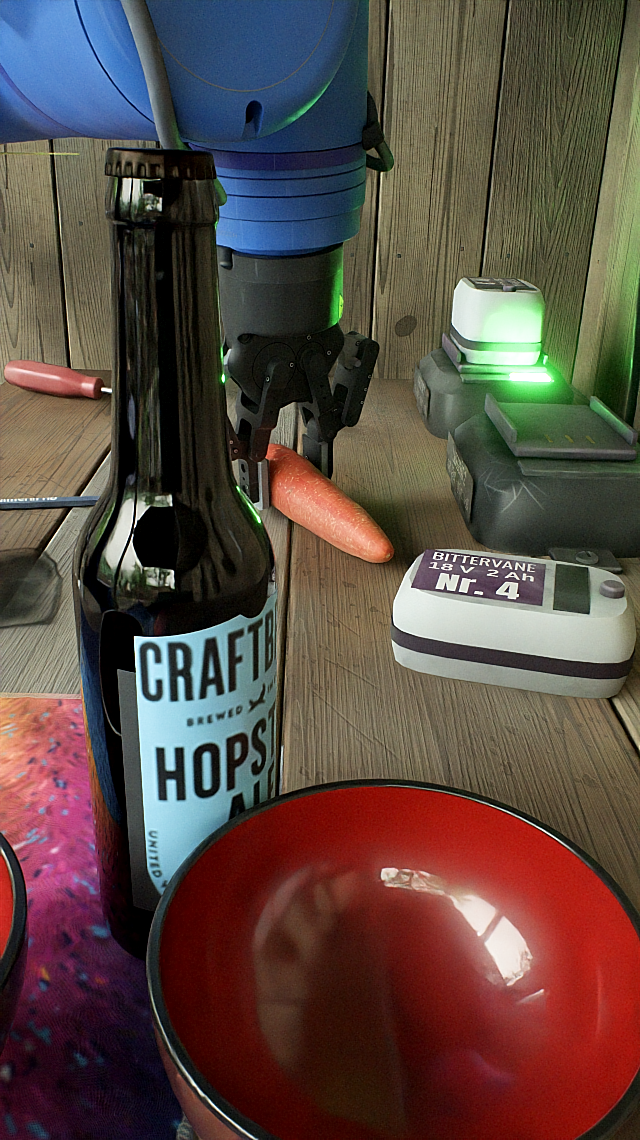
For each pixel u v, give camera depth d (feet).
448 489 2.289
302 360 1.910
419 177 3.176
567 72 3.050
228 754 0.827
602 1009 0.760
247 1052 0.778
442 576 1.497
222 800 0.843
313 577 1.791
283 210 1.609
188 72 0.929
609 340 3.071
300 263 1.706
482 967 0.860
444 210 3.221
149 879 0.868
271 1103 0.748
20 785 1.180
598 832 1.140
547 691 1.430
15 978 0.685
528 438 2.016
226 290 1.782
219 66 0.942
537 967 0.833
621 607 1.418
